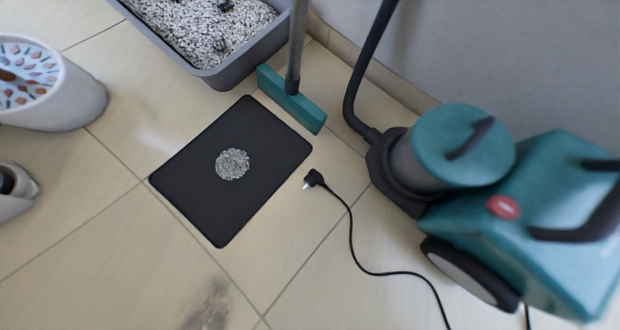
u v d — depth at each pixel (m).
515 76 0.450
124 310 0.521
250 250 0.553
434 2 0.448
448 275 0.516
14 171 0.584
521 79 0.448
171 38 0.687
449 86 0.546
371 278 0.538
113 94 0.680
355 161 0.627
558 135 0.390
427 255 0.524
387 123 0.664
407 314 0.520
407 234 0.569
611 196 0.317
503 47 0.429
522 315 0.528
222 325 0.510
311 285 0.532
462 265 0.424
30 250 0.558
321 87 0.701
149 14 0.703
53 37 0.730
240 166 0.615
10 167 0.587
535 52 0.409
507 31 0.411
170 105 0.673
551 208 0.354
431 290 0.535
